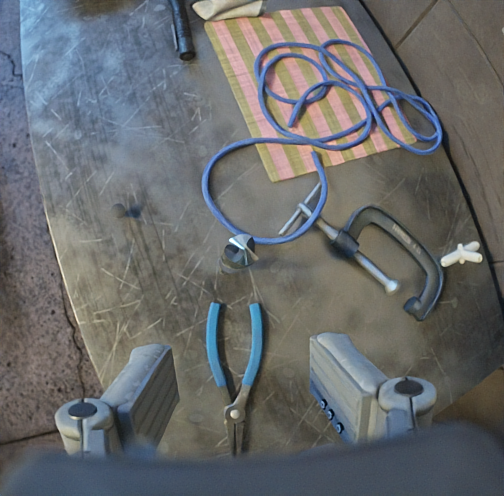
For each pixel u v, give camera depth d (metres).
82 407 0.081
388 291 0.450
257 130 0.468
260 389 0.422
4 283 1.174
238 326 0.429
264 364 0.427
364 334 0.453
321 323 0.446
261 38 0.493
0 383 1.111
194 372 0.413
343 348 0.112
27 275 1.195
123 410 0.084
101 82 0.445
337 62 0.498
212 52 0.478
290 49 0.498
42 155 0.418
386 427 0.074
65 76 0.438
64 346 1.184
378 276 0.450
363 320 0.455
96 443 0.069
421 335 0.467
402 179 0.496
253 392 0.420
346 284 0.459
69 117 0.431
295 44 0.493
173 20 0.463
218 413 0.410
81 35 0.451
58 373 1.164
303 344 0.438
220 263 0.357
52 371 1.160
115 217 0.408
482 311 0.490
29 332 1.166
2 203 1.213
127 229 0.424
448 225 0.500
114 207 0.409
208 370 0.416
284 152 0.469
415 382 0.085
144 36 0.466
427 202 0.498
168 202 0.437
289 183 0.466
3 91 1.270
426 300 0.460
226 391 0.407
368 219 0.466
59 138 0.425
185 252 0.432
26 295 1.184
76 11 0.456
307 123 0.482
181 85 0.463
